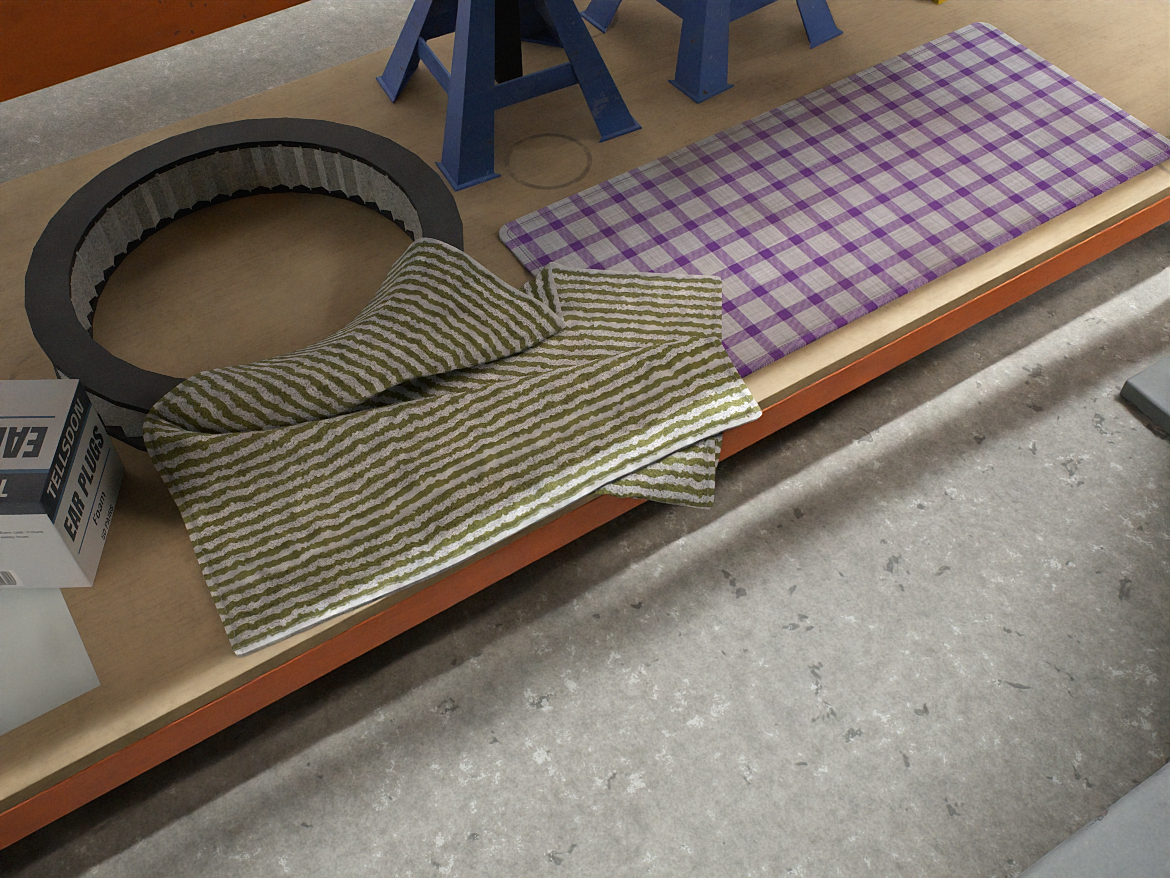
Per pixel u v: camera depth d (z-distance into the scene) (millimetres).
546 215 1032
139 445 875
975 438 1055
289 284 987
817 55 1179
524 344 913
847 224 1020
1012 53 1171
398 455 850
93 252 967
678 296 962
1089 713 892
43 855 835
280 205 1049
